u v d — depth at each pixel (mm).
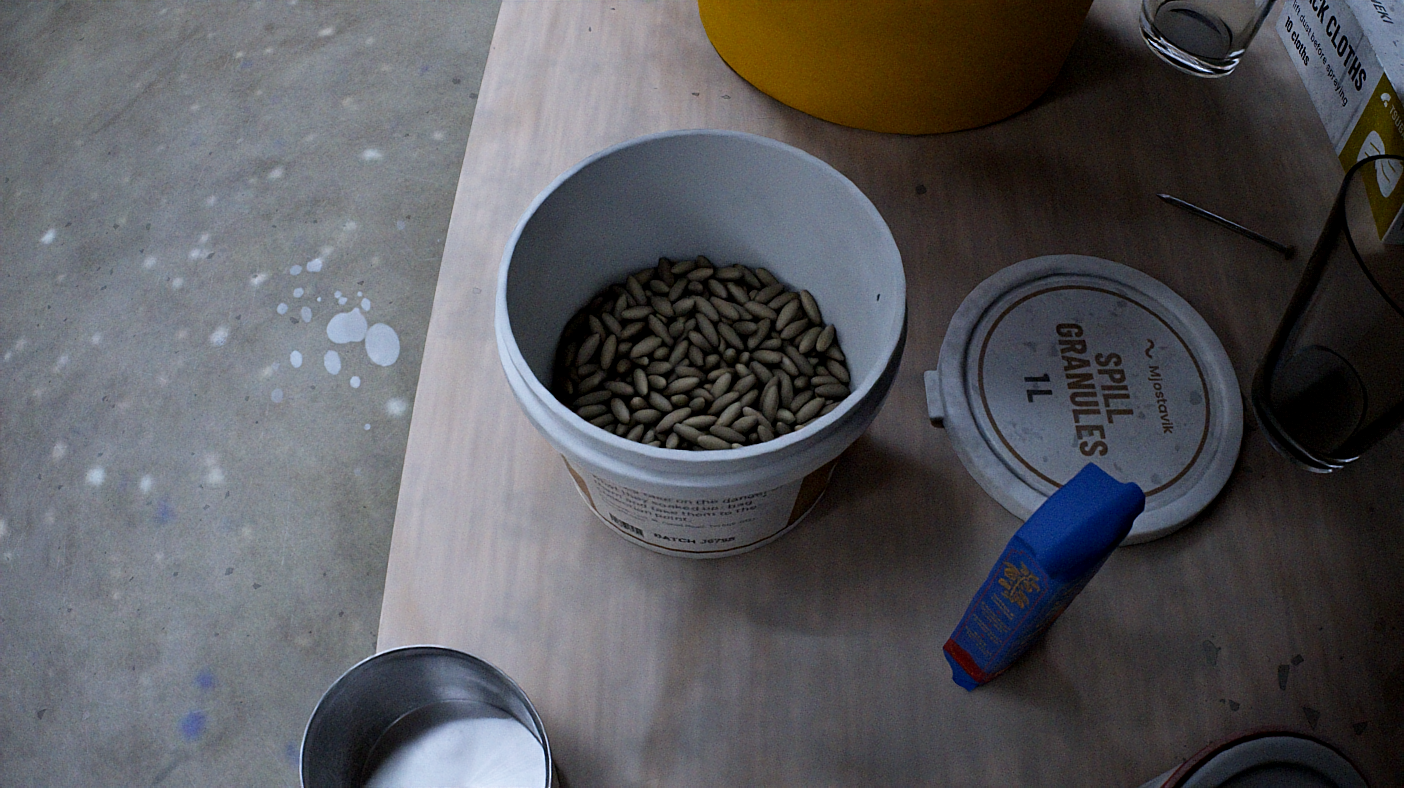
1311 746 256
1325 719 356
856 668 373
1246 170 502
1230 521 402
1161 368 430
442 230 876
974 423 414
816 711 364
